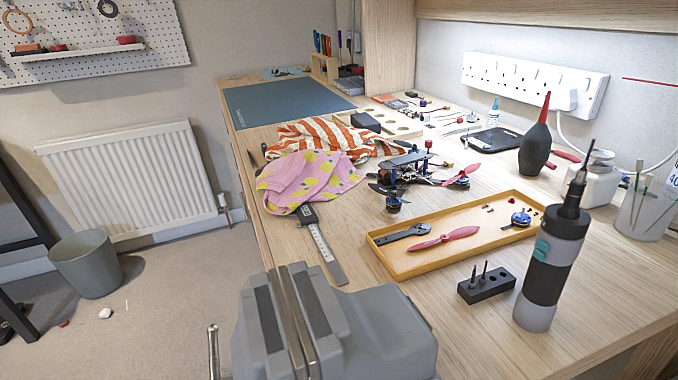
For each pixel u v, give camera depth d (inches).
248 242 77.93
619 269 16.92
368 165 28.94
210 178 77.89
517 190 22.73
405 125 34.67
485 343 13.98
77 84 60.68
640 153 24.18
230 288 65.84
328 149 29.51
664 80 21.87
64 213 70.13
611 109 25.26
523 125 33.09
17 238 69.16
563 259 11.97
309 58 73.15
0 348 57.59
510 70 31.63
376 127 33.63
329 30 71.89
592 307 15.11
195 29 63.17
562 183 24.24
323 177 25.57
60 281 71.03
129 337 57.66
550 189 23.68
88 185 65.69
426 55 44.99
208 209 77.19
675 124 21.89
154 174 69.20
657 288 15.75
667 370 23.66
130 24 58.68
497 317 15.01
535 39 29.66
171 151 68.45
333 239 20.59
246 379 9.36
